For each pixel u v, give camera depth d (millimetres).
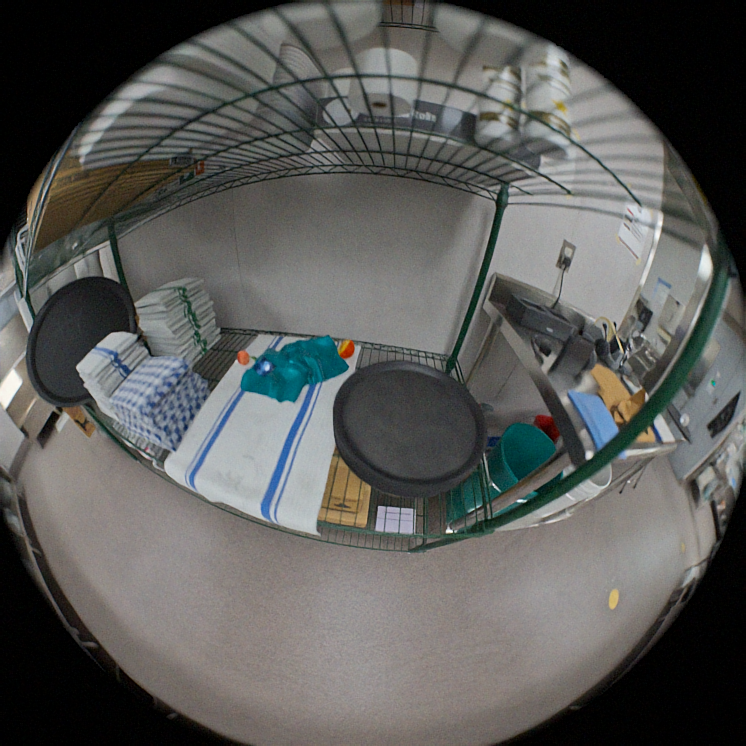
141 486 746
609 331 449
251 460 413
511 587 603
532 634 354
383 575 711
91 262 363
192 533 683
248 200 491
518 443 673
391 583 683
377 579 696
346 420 449
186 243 578
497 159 185
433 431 445
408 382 552
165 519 678
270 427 481
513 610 502
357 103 106
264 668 283
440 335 787
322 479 405
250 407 516
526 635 363
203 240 580
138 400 307
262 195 483
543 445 594
